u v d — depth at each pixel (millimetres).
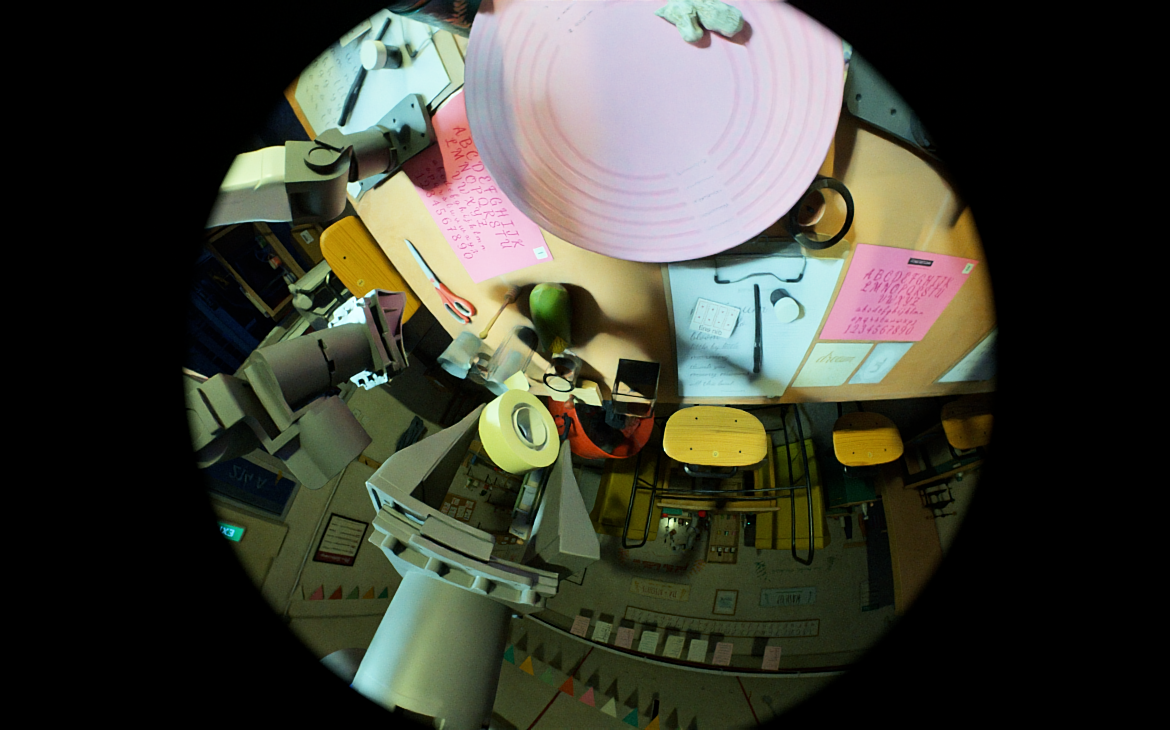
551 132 116
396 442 2117
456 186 215
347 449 109
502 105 100
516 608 65
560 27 54
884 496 1164
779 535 1599
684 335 327
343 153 100
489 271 323
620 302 318
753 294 239
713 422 735
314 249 1004
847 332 219
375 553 1467
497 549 3404
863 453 459
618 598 3053
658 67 69
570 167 137
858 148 75
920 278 111
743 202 123
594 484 4970
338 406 116
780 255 187
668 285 272
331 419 105
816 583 1879
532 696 874
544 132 117
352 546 1253
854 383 283
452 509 2707
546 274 309
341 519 1256
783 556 2537
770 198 113
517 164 140
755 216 128
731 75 60
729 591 2515
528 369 538
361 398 1765
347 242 380
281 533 652
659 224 160
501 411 123
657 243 173
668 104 87
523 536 1390
